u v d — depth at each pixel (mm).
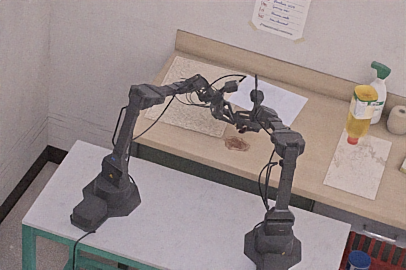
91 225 3269
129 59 4217
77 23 4196
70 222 3300
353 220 3546
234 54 3984
